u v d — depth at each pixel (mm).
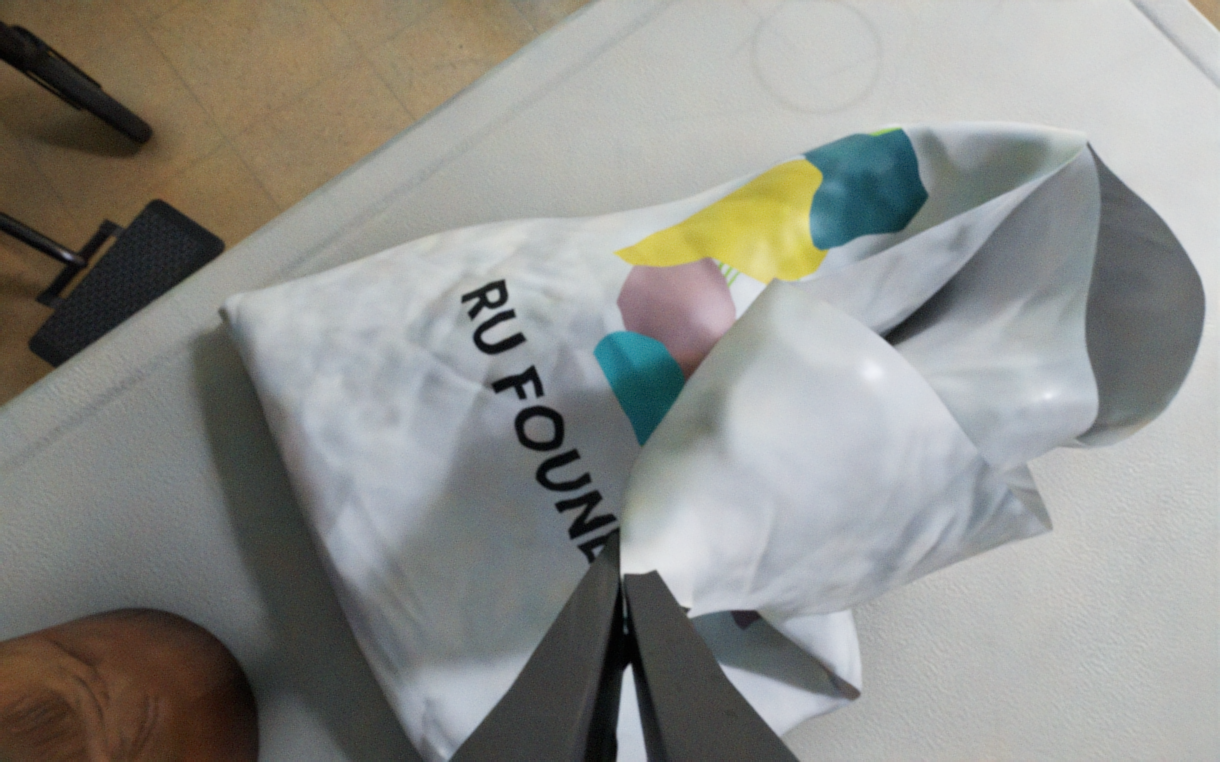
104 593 210
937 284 157
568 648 71
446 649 172
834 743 212
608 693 77
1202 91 260
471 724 170
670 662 68
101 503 215
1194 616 224
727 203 169
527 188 240
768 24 257
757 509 97
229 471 218
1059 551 226
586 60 252
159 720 168
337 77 1044
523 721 61
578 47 251
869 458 103
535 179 241
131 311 830
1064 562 225
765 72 253
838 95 253
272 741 205
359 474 174
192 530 215
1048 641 220
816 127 250
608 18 254
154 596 210
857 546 121
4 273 966
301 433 178
